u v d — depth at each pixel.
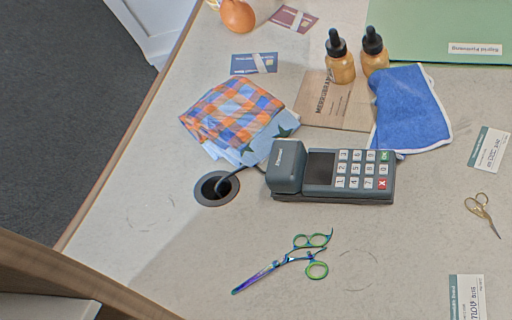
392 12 0.820
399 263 0.597
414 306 0.569
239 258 0.603
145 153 0.686
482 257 0.600
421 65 0.753
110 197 0.649
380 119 0.690
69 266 0.372
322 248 0.603
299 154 0.619
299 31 0.809
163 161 0.679
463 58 0.764
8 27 1.866
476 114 0.719
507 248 0.606
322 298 0.575
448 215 0.632
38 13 1.911
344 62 0.712
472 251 0.605
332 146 0.691
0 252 0.329
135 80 1.789
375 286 0.582
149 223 0.629
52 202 1.529
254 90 0.691
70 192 1.548
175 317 0.517
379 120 0.691
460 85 0.748
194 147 0.691
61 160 1.608
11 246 0.333
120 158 0.681
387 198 0.621
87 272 0.389
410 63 0.772
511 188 0.652
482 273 0.589
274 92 0.743
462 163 0.674
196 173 0.668
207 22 0.820
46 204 1.525
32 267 0.347
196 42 0.797
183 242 0.615
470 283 0.582
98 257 0.605
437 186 0.655
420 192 0.651
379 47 0.696
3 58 1.799
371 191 0.612
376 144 0.689
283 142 0.623
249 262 0.600
